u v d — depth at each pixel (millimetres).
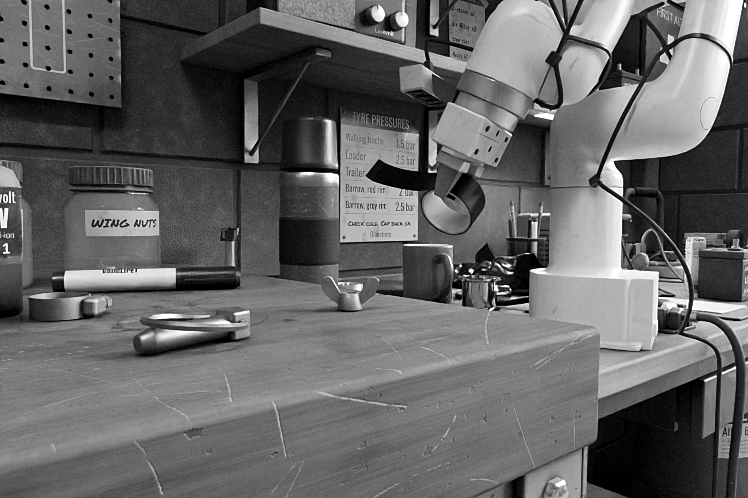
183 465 172
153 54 911
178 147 943
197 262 974
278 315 354
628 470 1999
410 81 607
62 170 837
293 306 390
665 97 595
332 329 311
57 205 835
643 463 1698
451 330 311
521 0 572
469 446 256
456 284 1180
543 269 740
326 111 1129
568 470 319
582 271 669
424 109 1294
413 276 909
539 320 343
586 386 317
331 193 756
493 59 577
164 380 212
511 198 1509
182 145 947
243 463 185
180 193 949
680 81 590
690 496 1589
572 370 307
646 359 606
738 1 619
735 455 704
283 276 762
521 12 567
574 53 558
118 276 452
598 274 663
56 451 151
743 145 1842
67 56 812
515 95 582
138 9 894
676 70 596
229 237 938
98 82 839
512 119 599
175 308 378
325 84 1084
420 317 351
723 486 1563
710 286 1044
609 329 639
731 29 611
